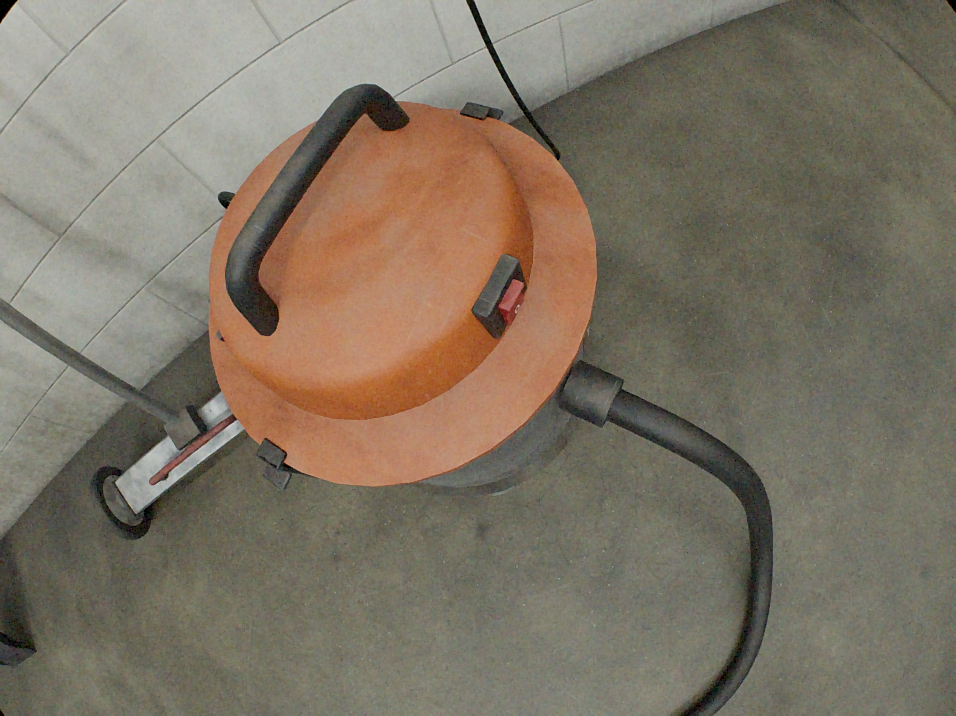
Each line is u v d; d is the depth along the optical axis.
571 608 0.696
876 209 0.751
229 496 0.841
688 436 0.454
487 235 0.337
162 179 0.614
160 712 0.750
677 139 0.860
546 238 0.399
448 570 0.744
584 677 0.663
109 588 0.843
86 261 0.624
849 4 0.892
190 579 0.814
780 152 0.816
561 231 0.405
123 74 0.442
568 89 0.924
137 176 0.580
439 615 0.727
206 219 0.728
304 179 0.300
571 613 0.694
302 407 0.383
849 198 0.767
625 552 0.704
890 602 0.581
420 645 0.719
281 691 0.731
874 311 0.710
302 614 0.763
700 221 0.811
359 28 0.597
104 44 0.389
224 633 0.776
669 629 0.660
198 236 0.745
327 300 0.330
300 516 0.808
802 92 0.841
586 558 0.712
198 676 0.761
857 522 0.635
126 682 0.780
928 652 0.527
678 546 0.691
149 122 0.526
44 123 0.408
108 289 0.697
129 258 0.682
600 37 0.829
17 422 0.742
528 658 0.687
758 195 0.803
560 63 0.849
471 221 0.337
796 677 0.589
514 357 0.381
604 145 0.882
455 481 0.564
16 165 0.417
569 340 0.389
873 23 0.863
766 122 0.837
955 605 0.535
